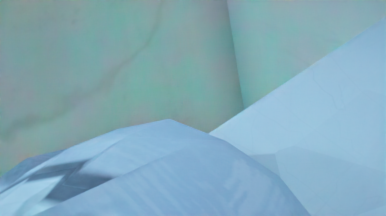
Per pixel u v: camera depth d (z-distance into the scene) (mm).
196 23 1006
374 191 169
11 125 910
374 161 175
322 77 195
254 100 1083
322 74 196
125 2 933
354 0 844
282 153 180
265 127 186
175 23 987
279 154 180
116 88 974
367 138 180
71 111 950
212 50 1038
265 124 187
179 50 1007
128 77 978
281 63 996
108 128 991
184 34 1002
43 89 916
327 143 180
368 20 842
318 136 182
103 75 956
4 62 874
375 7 825
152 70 995
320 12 894
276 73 1014
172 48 999
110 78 963
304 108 189
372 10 831
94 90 957
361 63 196
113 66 959
